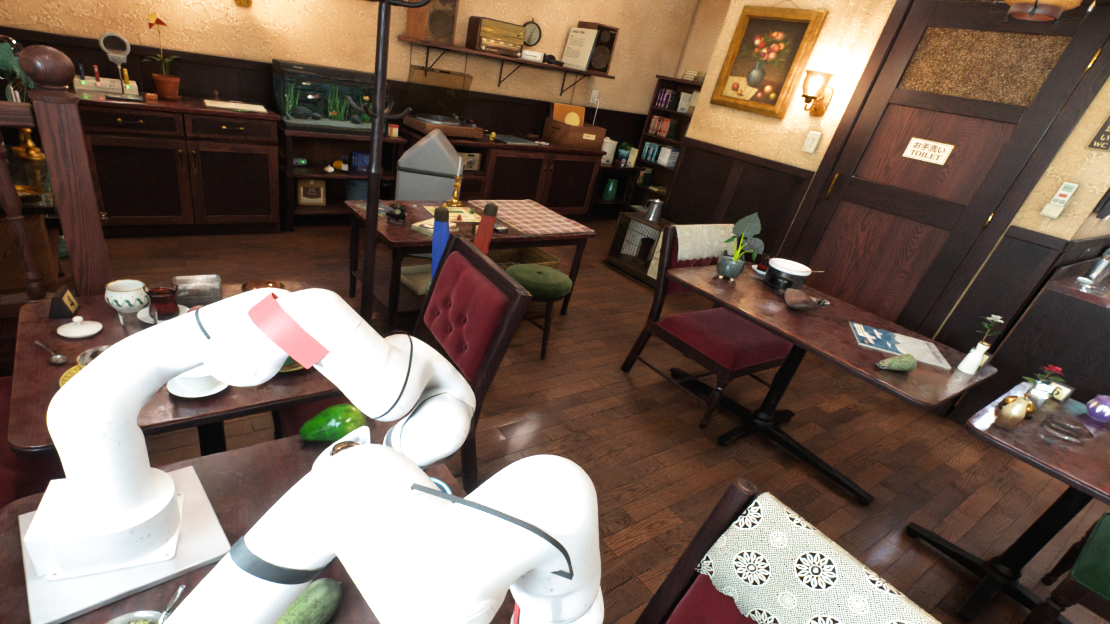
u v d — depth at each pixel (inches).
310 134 129.95
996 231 98.20
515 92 171.13
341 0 132.36
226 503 32.86
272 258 122.66
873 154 112.72
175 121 112.31
